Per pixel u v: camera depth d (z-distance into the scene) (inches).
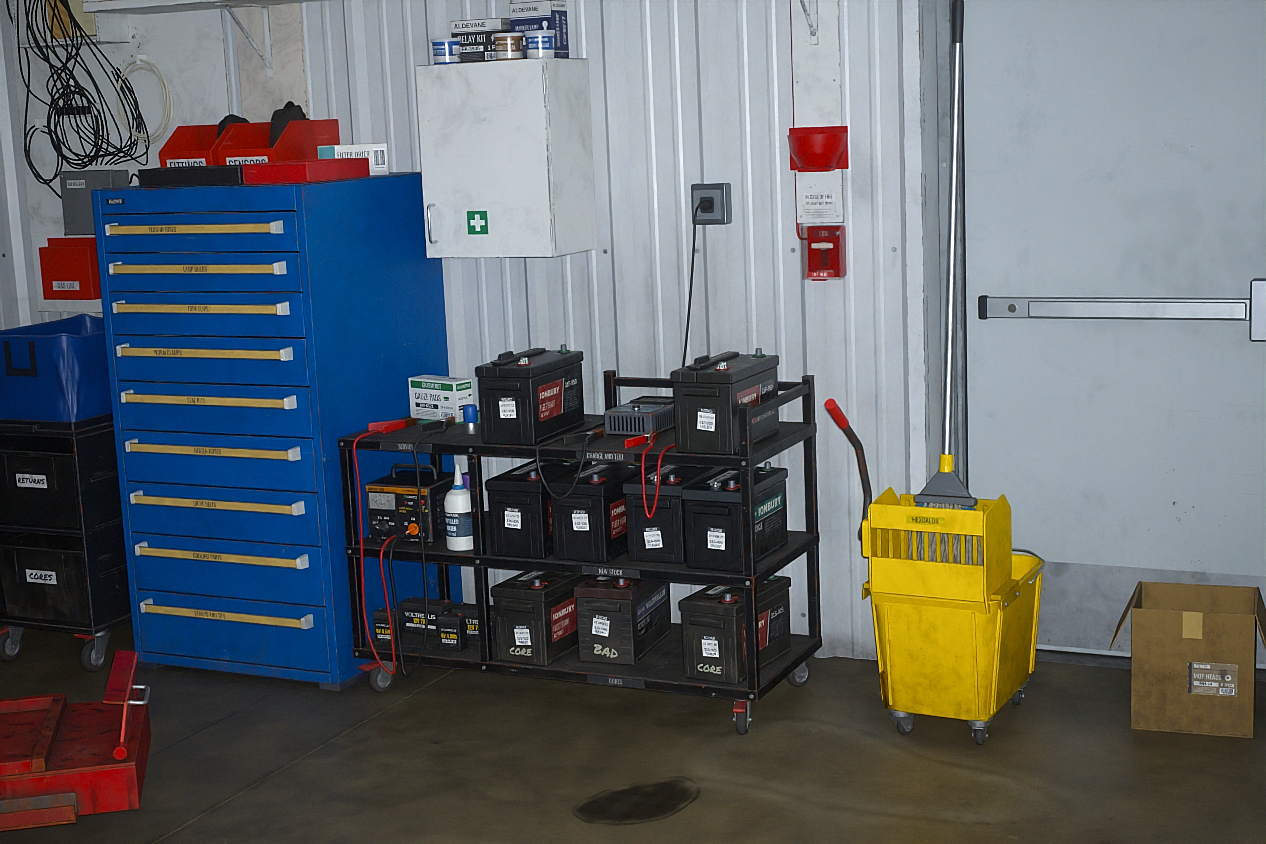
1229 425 195.51
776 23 201.45
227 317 204.13
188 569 213.02
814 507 197.70
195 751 188.93
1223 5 188.41
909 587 177.40
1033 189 200.20
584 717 194.17
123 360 211.77
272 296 200.94
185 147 222.82
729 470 192.49
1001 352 204.93
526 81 202.03
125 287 209.74
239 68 231.54
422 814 169.11
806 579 211.61
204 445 208.76
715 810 166.97
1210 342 194.86
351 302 205.94
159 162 239.66
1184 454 198.11
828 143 196.72
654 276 213.12
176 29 234.74
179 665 216.22
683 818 165.42
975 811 164.07
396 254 214.12
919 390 200.36
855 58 198.25
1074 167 197.86
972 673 177.17
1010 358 204.61
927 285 199.50
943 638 177.63
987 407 206.74
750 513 180.37
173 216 204.95
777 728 188.12
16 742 163.50
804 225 202.98
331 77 227.70
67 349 213.05
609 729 190.07
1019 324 203.49
